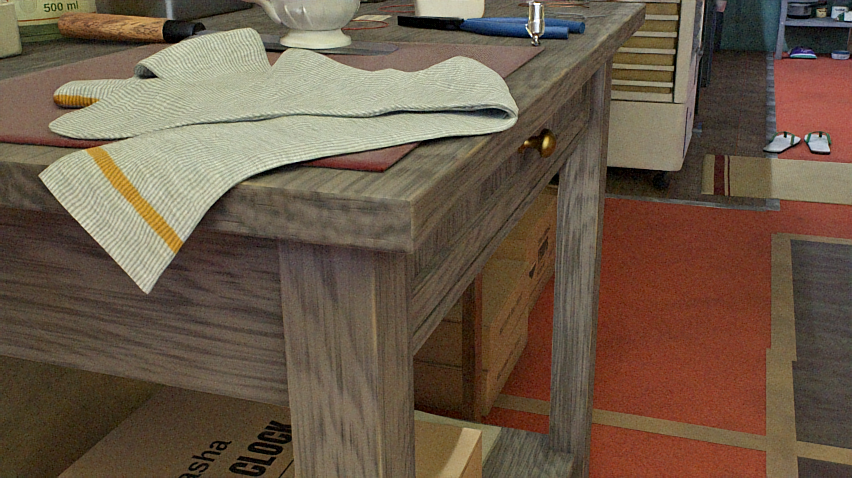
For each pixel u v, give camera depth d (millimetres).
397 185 359
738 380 1725
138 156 386
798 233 2486
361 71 523
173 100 462
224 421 883
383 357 417
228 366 459
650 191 2861
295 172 379
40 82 571
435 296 533
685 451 1503
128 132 424
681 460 1479
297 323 417
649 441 1532
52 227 468
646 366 1781
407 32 797
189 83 488
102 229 380
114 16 736
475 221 604
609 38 777
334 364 418
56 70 613
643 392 1686
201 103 462
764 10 5464
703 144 3410
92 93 485
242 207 369
